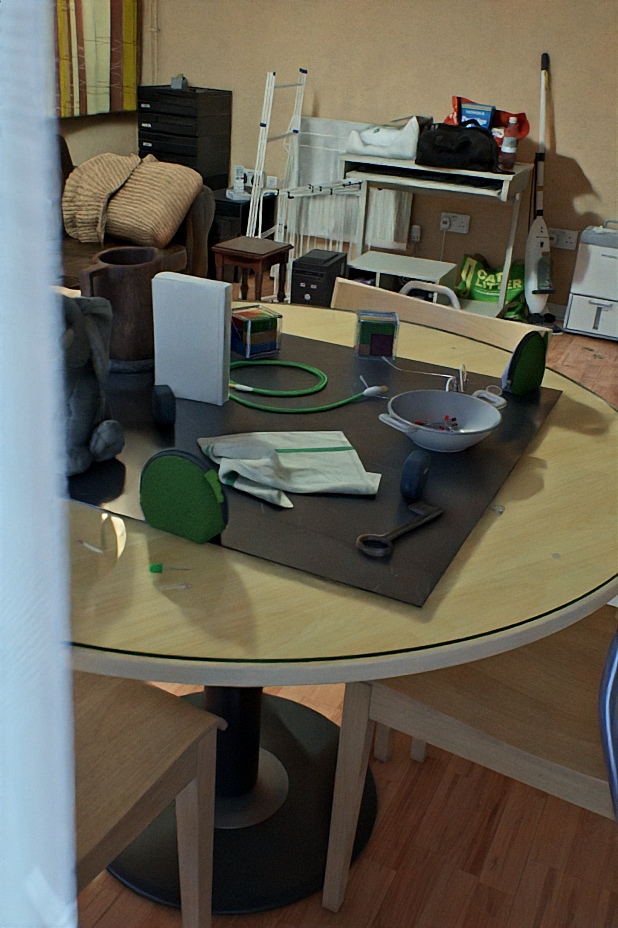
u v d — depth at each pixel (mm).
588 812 1723
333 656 871
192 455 1000
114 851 1066
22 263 87
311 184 4914
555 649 1408
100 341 1127
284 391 1456
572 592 999
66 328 1076
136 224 4182
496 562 1046
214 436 1283
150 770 1109
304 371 1545
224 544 1023
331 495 1146
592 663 1386
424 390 1368
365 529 1074
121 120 5259
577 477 1264
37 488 96
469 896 1538
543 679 1341
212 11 4951
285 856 1567
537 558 1060
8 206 88
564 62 4322
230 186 5287
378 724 1781
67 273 3876
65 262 3948
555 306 4743
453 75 4552
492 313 4395
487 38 4425
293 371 1542
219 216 4813
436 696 1269
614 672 1076
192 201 4357
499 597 981
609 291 4349
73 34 4560
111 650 857
